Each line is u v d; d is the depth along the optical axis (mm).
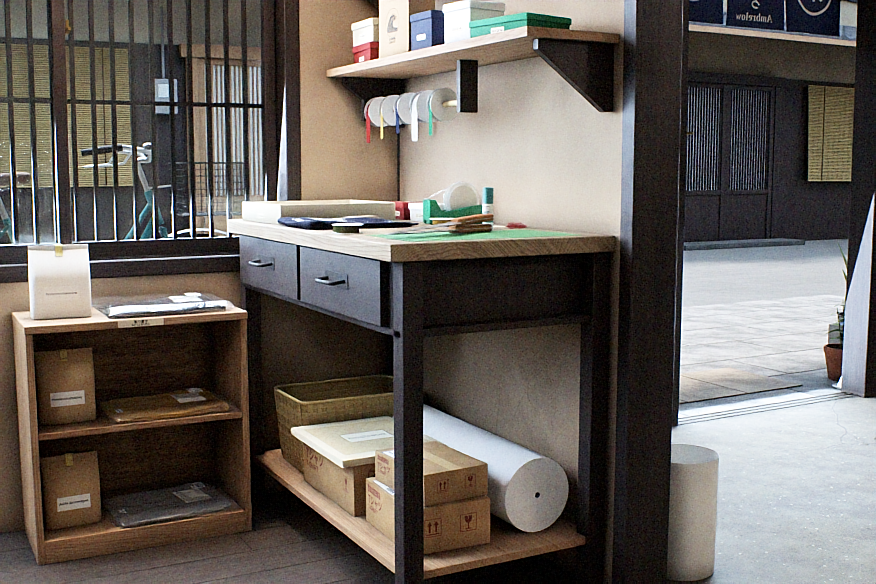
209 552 2503
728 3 3849
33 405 2362
